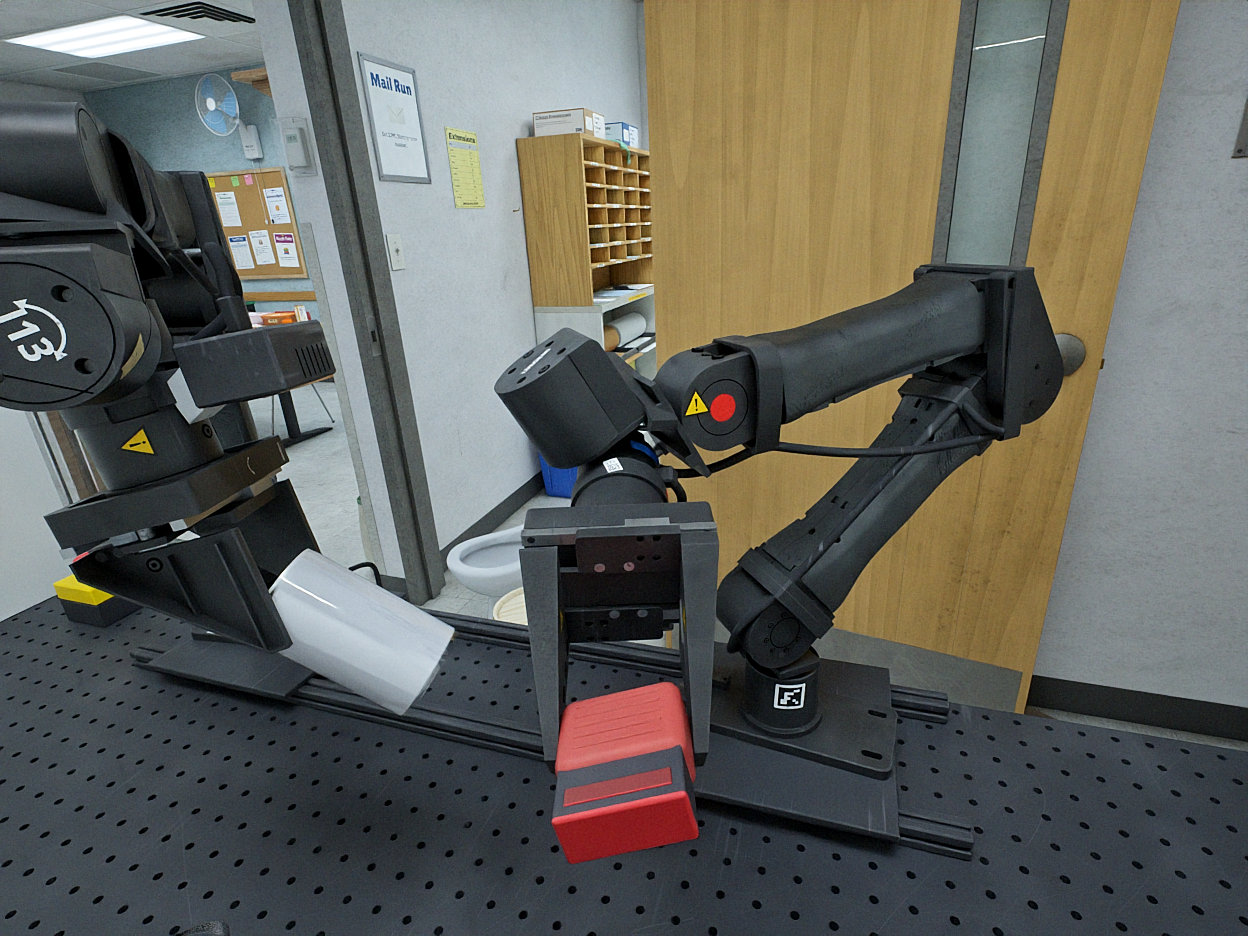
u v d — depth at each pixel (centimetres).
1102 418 143.3
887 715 54.0
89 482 86.3
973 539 142.7
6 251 24.0
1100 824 47.7
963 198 136.8
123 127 570.5
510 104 275.8
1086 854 45.5
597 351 35.9
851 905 42.9
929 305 44.1
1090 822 47.9
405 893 45.1
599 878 45.5
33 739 60.9
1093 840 46.5
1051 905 42.3
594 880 45.3
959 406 46.6
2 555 80.4
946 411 46.4
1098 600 157.8
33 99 537.9
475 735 57.0
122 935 43.2
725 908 43.1
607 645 67.3
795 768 50.5
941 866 45.2
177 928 43.7
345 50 180.1
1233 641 151.3
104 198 30.8
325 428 449.4
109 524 30.9
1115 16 103.8
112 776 56.2
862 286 135.4
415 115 218.6
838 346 42.1
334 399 535.6
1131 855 45.3
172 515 31.0
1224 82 117.5
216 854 49.0
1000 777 52.0
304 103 177.5
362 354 200.4
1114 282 115.6
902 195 126.3
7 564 80.9
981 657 151.2
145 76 525.9
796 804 47.4
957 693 157.0
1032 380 47.4
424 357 233.4
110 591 32.2
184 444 33.6
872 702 55.5
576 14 329.0
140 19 393.1
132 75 520.7
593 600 33.7
